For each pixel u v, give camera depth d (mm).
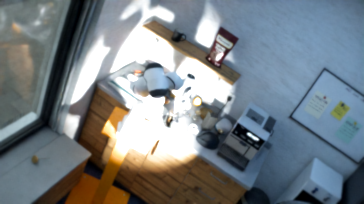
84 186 3241
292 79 2922
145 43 3362
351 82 2720
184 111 3154
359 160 2912
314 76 2834
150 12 3102
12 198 2315
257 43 2930
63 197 3063
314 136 3026
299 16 2702
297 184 3033
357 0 2463
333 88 2789
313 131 2999
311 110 2936
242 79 3107
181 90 2499
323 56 2741
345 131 2874
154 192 3204
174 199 3138
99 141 3241
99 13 2362
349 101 2769
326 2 2571
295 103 2989
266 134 2744
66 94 2763
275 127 3149
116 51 2979
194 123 3080
